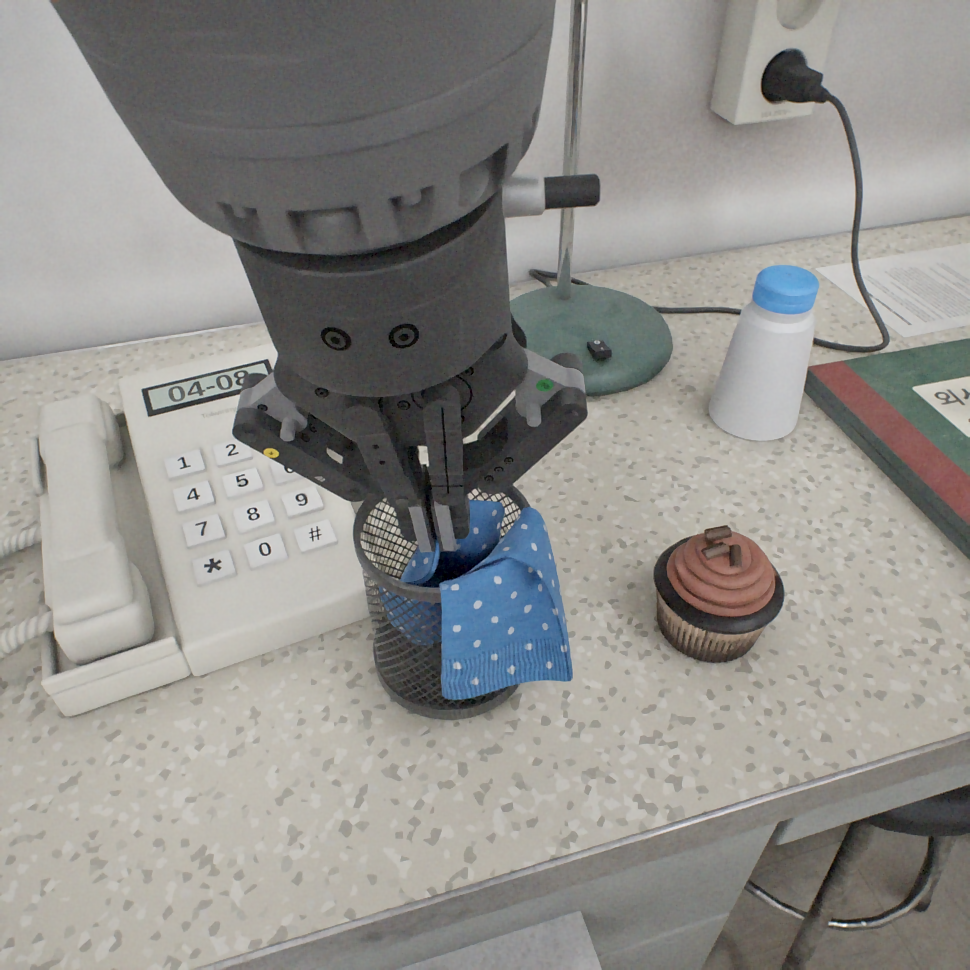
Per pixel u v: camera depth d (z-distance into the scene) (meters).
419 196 0.169
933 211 0.811
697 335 0.656
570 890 0.398
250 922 0.328
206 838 0.354
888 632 0.432
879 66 0.690
